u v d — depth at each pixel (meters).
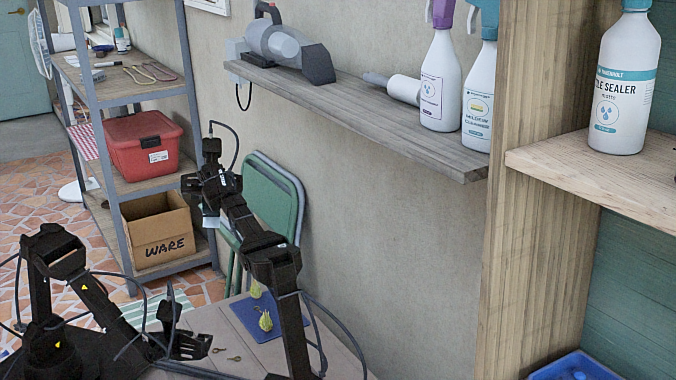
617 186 0.660
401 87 1.232
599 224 0.945
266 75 1.528
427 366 1.539
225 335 1.665
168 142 2.749
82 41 2.362
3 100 5.512
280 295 1.130
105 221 3.368
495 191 0.797
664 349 0.896
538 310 0.937
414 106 1.234
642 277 0.899
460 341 1.385
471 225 1.248
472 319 1.324
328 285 1.947
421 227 1.408
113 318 1.261
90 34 4.366
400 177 1.432
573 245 0.926
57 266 1.233
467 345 1.365
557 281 0.937
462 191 1.246
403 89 1.226
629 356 0.956
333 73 1.429
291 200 1.913
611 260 0.941
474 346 1.342
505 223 0.821
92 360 1.533
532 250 0.875
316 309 2.085
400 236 1.497
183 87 2.638
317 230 1.915
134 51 3.361
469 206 1.239
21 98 5.585
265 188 2.067
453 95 1.050
